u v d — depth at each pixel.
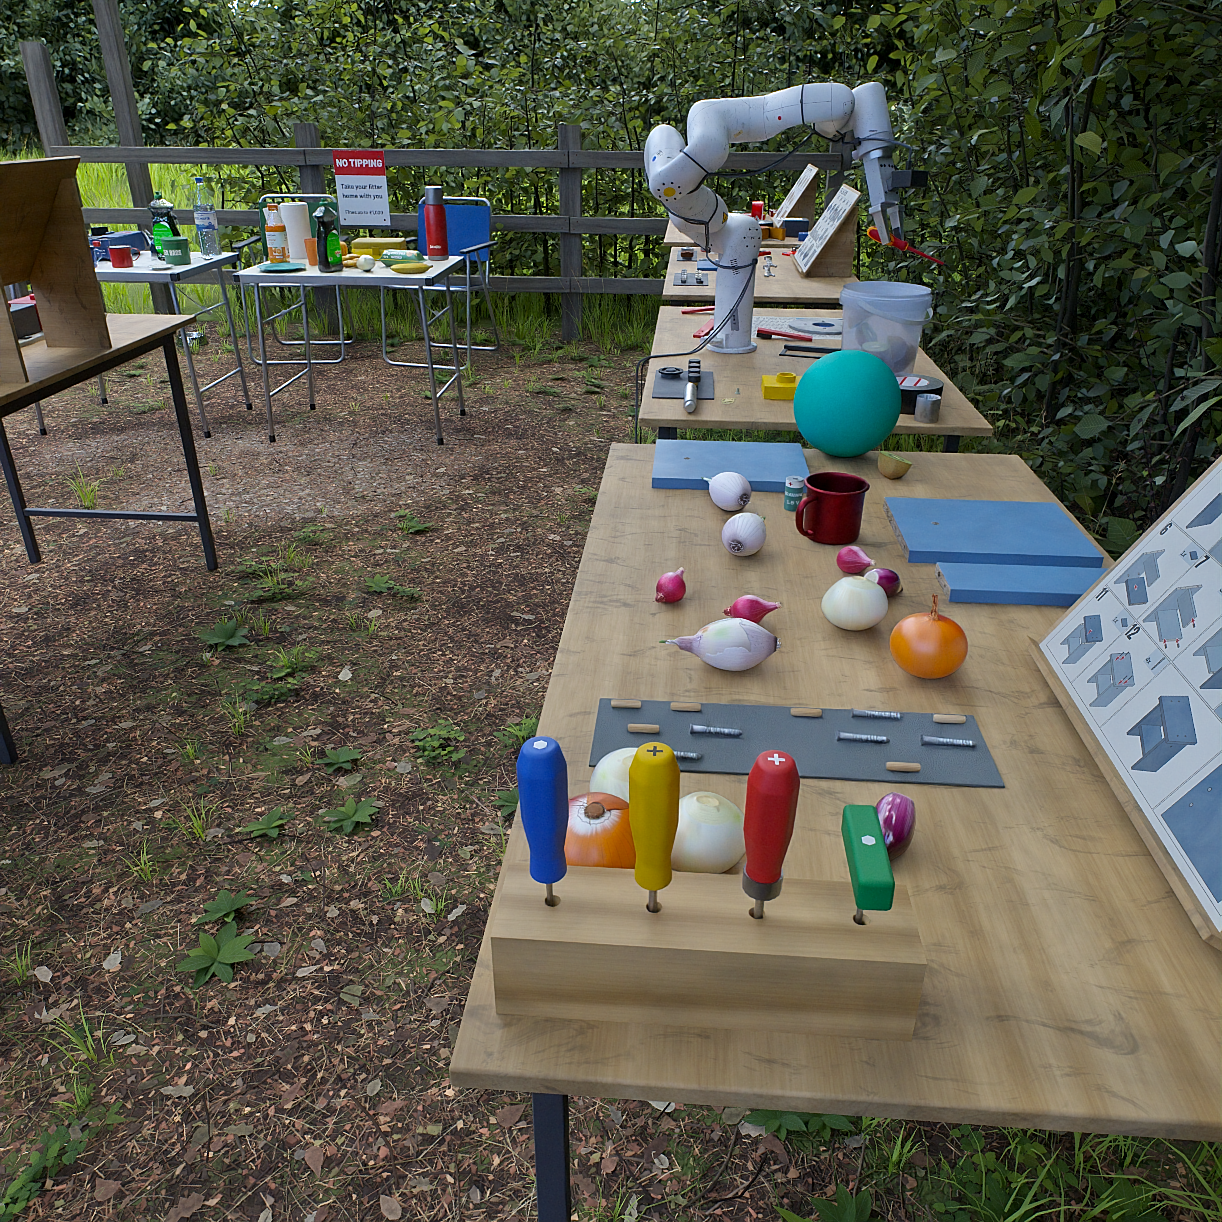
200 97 20.049
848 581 1.124
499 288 5.930
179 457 4.039
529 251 6.430
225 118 6.502
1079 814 0.851
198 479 2.943
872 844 0.611
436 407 4.135
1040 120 3.479
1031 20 2.841
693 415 1.936
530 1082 0.622
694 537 1.390
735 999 0.638
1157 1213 1.292
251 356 5.457
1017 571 1.252
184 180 15.097
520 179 6.588
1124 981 0.688
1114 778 0.853
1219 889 0.721
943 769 0.902
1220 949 0.698
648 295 6.938
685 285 3.320
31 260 2.332
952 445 1.975
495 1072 0.622
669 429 2.005
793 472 1.585
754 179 6.038
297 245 4.226
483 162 5.619
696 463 1.622
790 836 0.609
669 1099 0.619
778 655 1.093
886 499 1.479
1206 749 0.799
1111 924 0.736
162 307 6.447
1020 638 1.132
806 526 1.382
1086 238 2.402
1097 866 0.792
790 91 1.978
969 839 0.821
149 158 5.746
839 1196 1.298
